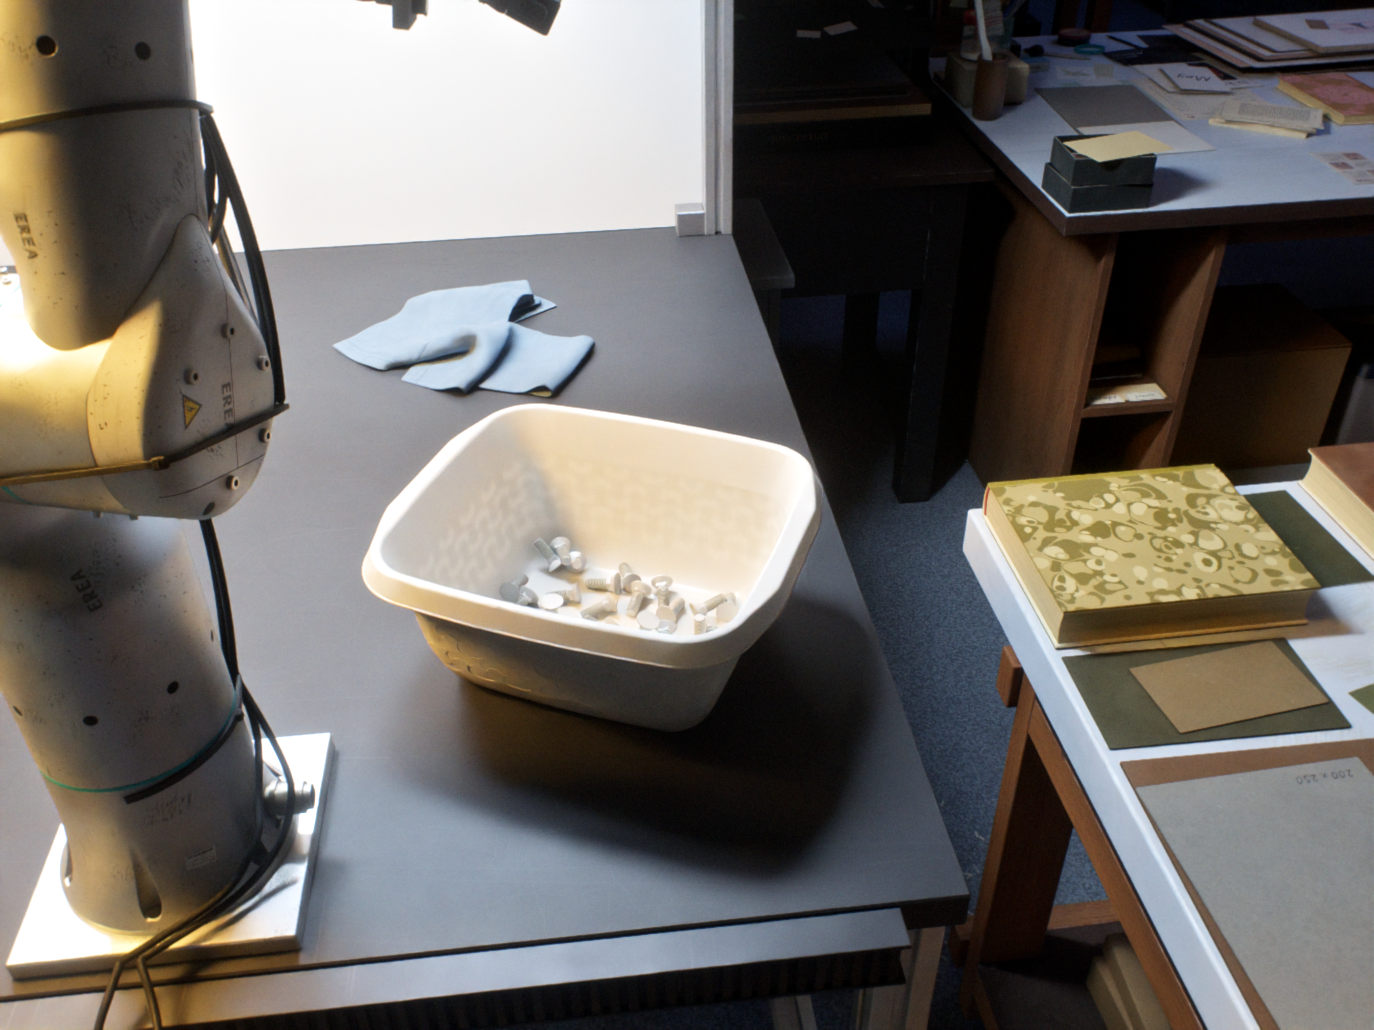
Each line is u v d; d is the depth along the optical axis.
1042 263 2.351
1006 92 2.455
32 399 0.571
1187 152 2.234
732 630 0.833
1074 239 2.198
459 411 1.355
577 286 1.614
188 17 0.579
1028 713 1.367
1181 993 1.055
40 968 0.777
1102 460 2.620
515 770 0.920
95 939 0.787
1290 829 0.962
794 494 0.999
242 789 0.803
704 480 1.053
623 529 1.103
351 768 0.925
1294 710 1.072
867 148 2.397
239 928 0.792
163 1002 0.770
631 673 0.882
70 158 0.544
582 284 1.619
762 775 0.912
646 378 1.409
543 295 1.593
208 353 0.598
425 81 1.616
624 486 1.084
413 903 0.824
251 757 0.819
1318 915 0.897
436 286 1.621
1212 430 2.586
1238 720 1.061
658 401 1.365
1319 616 1.176
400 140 1.657
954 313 2.898
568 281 1.627
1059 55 2.748
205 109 0.598
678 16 1.603
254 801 0.818
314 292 1.612
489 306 1.516
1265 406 2.566
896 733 0.945
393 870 0.847
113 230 0.559
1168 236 2.258
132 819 0.750
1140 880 0.980
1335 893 0.912
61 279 0.560
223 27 1.549
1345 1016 0.831
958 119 2.478
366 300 1.590
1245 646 1.138
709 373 1.416
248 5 1.538
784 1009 1.496
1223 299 2.676
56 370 0.570
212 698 0.757
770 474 1.027
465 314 1.511
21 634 0.659
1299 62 2.590
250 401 0.642
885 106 2.350
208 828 0.783
